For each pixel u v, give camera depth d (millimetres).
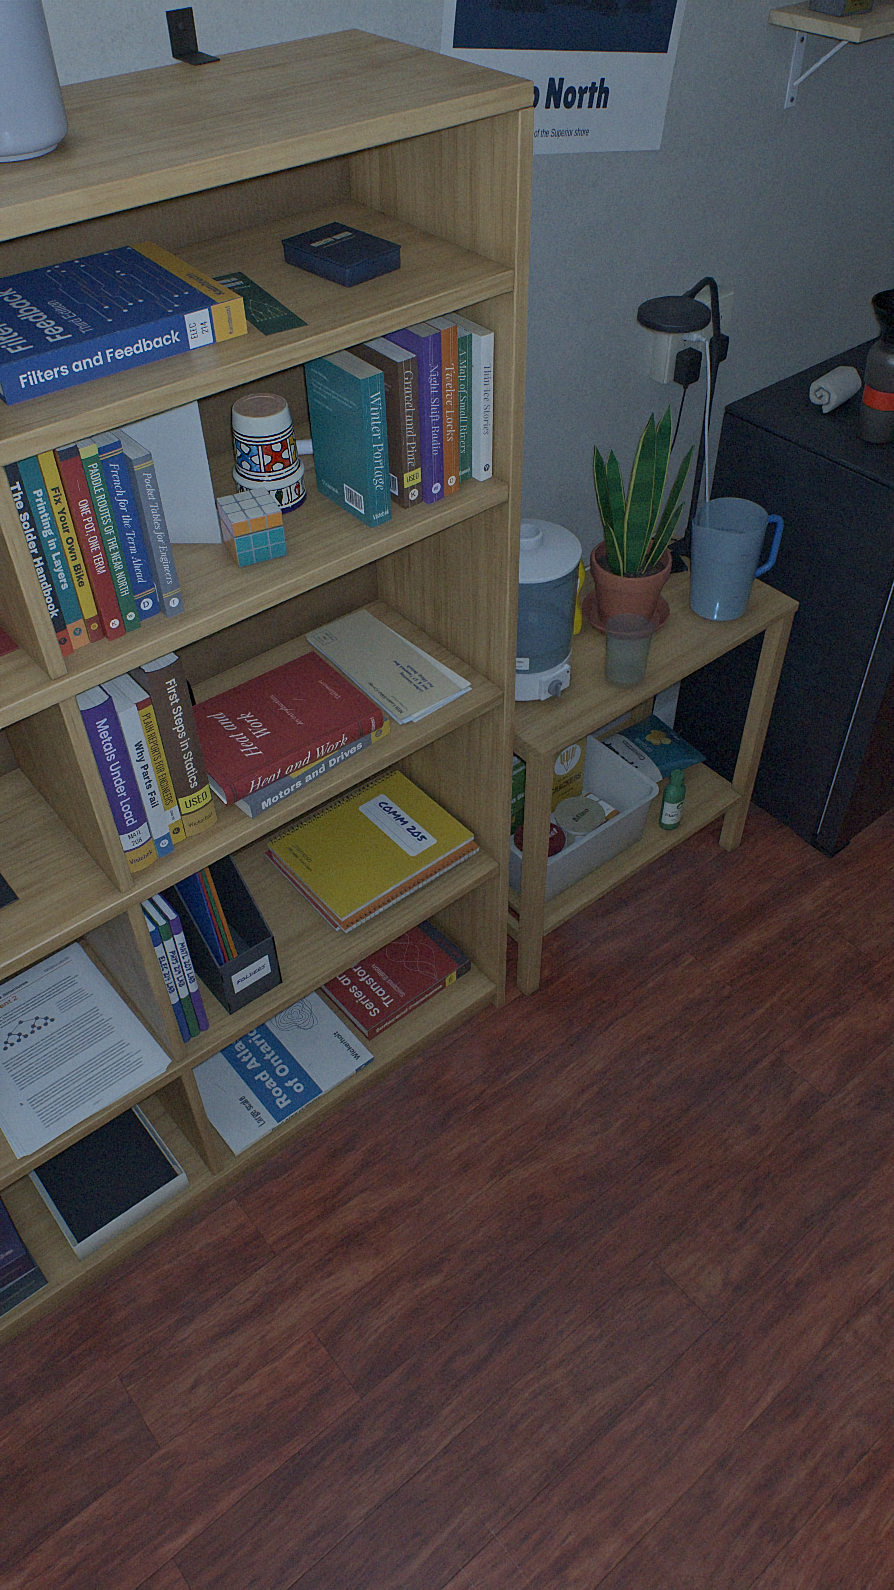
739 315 2004
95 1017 1669
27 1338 1744
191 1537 1558
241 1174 1913
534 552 1672
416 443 1312
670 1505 1578
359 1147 1960
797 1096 2019
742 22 1648
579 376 1830
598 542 2100
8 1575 1529
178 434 1217
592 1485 1596
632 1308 1765
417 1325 1751
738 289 1964
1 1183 1502
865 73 1873
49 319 1058
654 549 1843
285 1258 1826
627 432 1982
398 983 2077
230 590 1244
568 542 1700
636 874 2387
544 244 1637
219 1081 1960
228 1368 1710
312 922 1793
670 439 1775
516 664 1753
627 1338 1734
